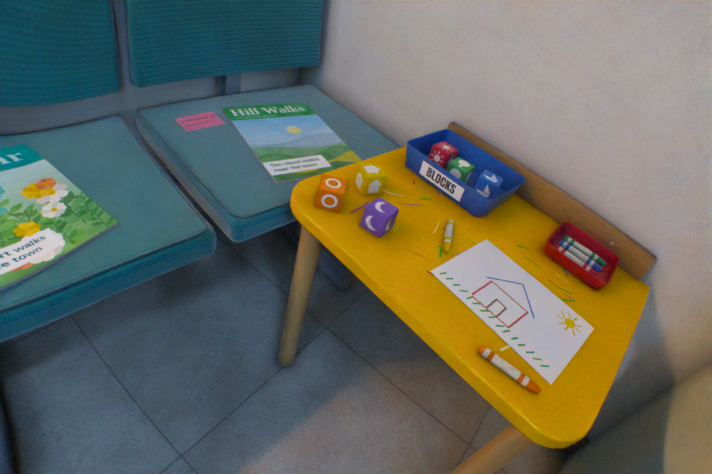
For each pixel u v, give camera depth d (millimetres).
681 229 616
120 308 928
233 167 719
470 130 839
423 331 494
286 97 984
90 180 601
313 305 1086
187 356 890
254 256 1163
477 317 522
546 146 741
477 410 974
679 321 661
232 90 925
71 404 732
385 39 908
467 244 634
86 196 567
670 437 592
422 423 915
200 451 747
